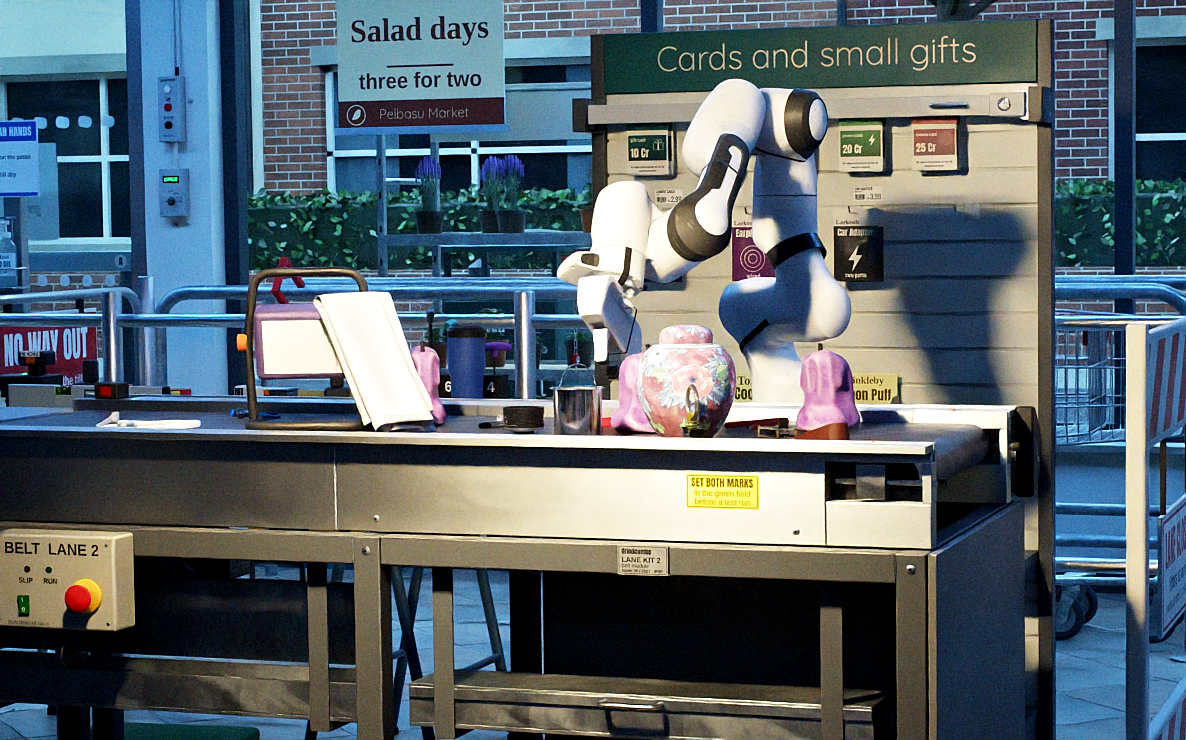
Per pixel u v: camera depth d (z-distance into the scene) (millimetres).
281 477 3657
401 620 5379
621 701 3518
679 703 3491
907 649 3341
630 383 3753
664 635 4104
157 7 8800
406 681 6554
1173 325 4313
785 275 4382
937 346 5475
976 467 3859
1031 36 5350
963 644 3484
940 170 5400
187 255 8825
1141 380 3964
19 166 8826
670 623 4100
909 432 3713
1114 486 7848
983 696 3618
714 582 4071
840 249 5412
